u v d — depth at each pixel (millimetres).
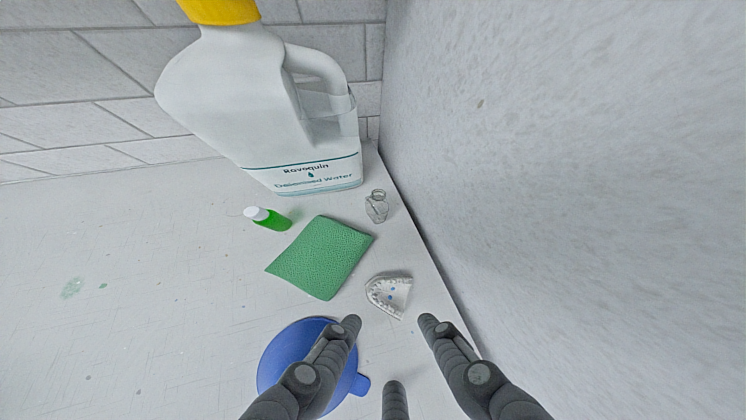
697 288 65
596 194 84
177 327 219
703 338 68
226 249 271
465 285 238
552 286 120
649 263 75
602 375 107
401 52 208
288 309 233
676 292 70
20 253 257
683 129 58
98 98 229
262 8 186
